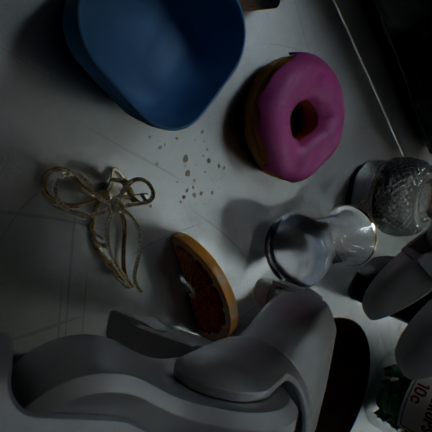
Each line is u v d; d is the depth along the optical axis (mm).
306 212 456
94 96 291
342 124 401
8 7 250
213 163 366
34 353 156
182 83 314
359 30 447
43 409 126
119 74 292
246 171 391
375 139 506
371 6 451
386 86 498
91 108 292
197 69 316
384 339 626
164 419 140
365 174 479
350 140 477
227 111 363
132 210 327
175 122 291
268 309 241
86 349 152
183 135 342
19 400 133
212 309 355
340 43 433
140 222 334
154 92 309
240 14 294
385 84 496
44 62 268
